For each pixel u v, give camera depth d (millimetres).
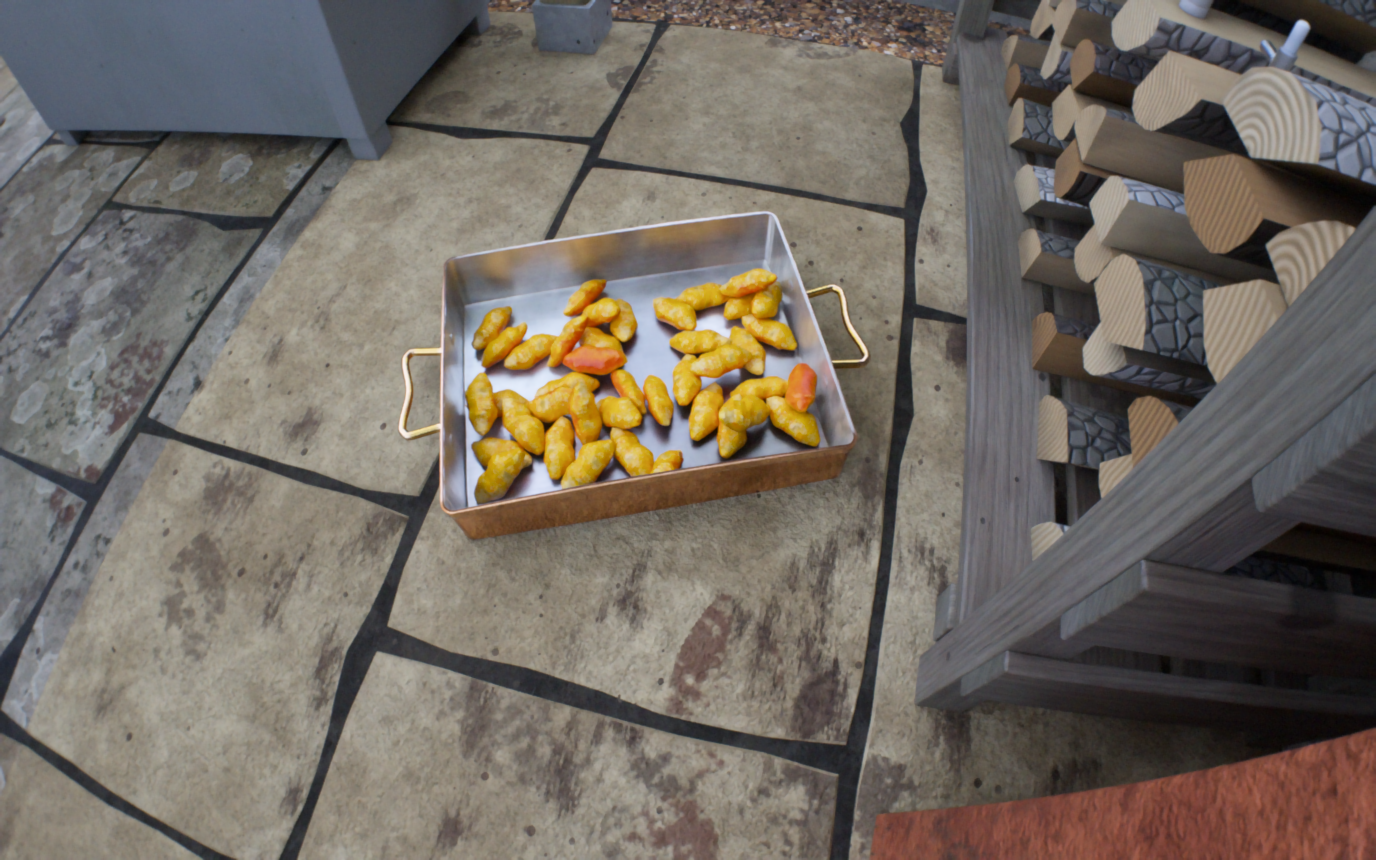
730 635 666
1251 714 426
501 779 590
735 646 660
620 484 664
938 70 1192
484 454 741
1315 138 301
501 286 865
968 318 754
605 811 578
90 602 654
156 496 730
